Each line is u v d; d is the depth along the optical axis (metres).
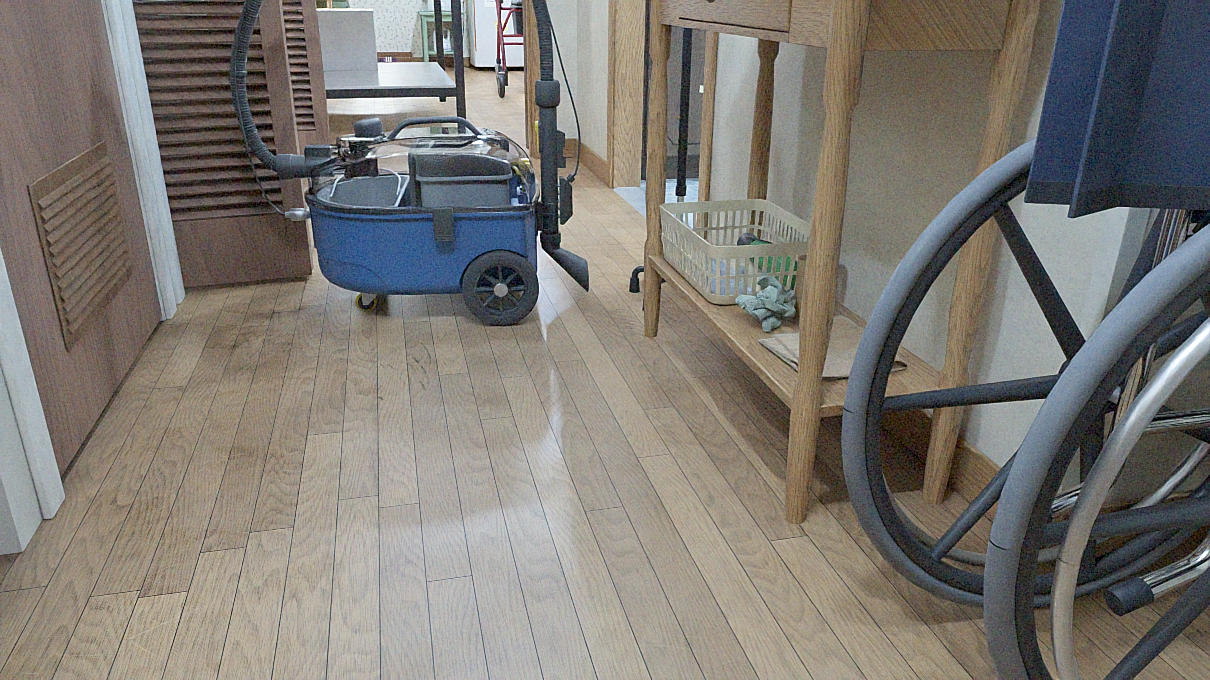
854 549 1.166
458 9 4.096
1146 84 0.689
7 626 1.010
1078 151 0.715
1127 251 0.987
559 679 0.943
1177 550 1.172
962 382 1.188
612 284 2.180
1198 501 0.715
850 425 0.885
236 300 2.041
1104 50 0.643
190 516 1.220
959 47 1.017
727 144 2.094
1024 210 1.128
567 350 1.786
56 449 1.279
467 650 0.982
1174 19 0.670
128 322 1.666
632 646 0.991
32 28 1.320
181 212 2.030
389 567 1.119
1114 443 0.621
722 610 1.049
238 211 2.068
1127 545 1.069
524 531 1.196
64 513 1.223
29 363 1.173
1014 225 0.843
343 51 4.789
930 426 1.352
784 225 1.824
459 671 0.952
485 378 1.655
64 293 1.343
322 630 1.009
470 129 1.934
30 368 1.175
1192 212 0.824
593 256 2.401
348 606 1.049
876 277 1.490
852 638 1.007
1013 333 1.167
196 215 2.035
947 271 1.296
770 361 1.288
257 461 1.361
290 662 0.961
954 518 1.237
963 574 1.008
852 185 1.543
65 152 1.413
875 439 0.897
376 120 1.982
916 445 1.394
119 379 1.586
